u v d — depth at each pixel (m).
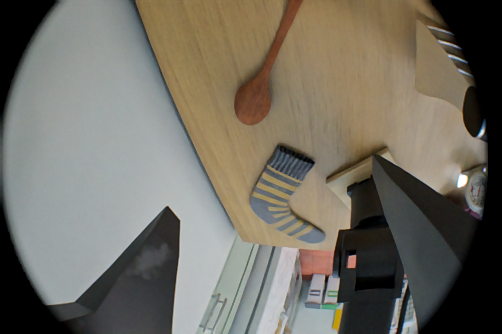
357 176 0.245
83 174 0.173
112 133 0.206
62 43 0.129
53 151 0.140
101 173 0.194
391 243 0.148
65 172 0.153
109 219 0.200
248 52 0.199
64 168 0.152
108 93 0.196
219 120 0.268
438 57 0.083
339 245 0.189
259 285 1.055
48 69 0.122
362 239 0.168
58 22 0.115
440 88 0.090
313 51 0.178
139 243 0.072
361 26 0.145
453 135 0.164
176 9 0.182
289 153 0.266
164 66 0.236
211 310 0.652
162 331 0.064
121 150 0.219
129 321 0.053
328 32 0.161
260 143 0.273
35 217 0.117
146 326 0.059
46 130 0.131
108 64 0.189
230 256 0.870
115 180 0.211
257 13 0.169
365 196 0.221
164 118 0.283
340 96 0.199
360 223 0.209
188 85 0.246
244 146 0.284
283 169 0.277
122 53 0.204
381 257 0.146
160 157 0.279
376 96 0.184
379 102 0.186
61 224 0.144
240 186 0.341
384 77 0.167
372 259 0.150
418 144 0.195
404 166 0.221
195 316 0.332
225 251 0.447
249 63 0.207
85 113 0.172
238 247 0.942
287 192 0.307
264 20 0.172
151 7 0.184
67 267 0.140
